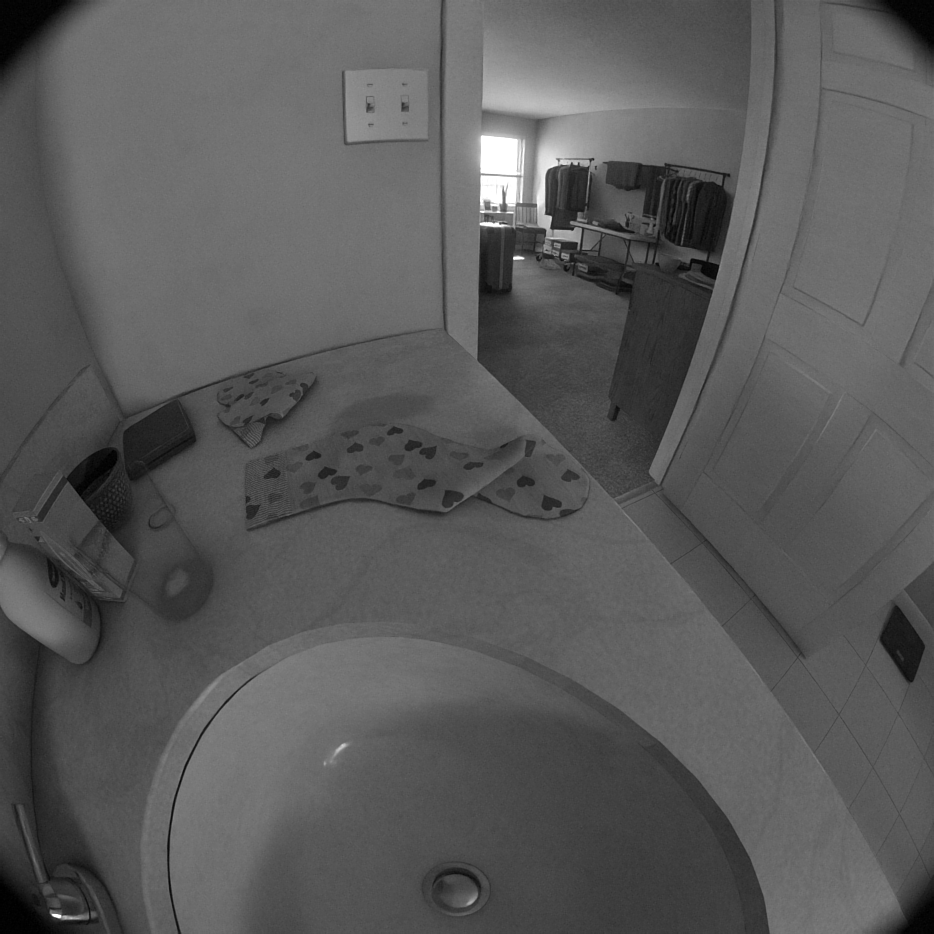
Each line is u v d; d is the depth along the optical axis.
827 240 0.522
